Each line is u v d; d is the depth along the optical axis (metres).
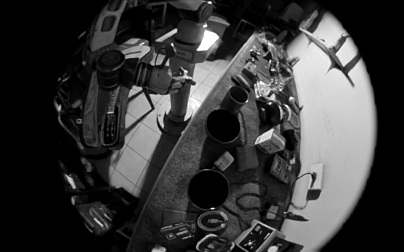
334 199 0.174
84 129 0.326
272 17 3.174
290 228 0.275
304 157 0.475
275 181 0.411
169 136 1.140
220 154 0.394
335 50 0.258
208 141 0.400
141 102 1.177
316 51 0.584
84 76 0.712
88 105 0.377
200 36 0.419
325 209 0.186
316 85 0.556
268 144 0.386
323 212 0.186
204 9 0.283
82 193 0.239
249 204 0.346
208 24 1.144
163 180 0.307
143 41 0.941
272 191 0.389
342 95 0.303
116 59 0.135
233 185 0.362
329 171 0.276
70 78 0.688
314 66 0.607
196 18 0.316
